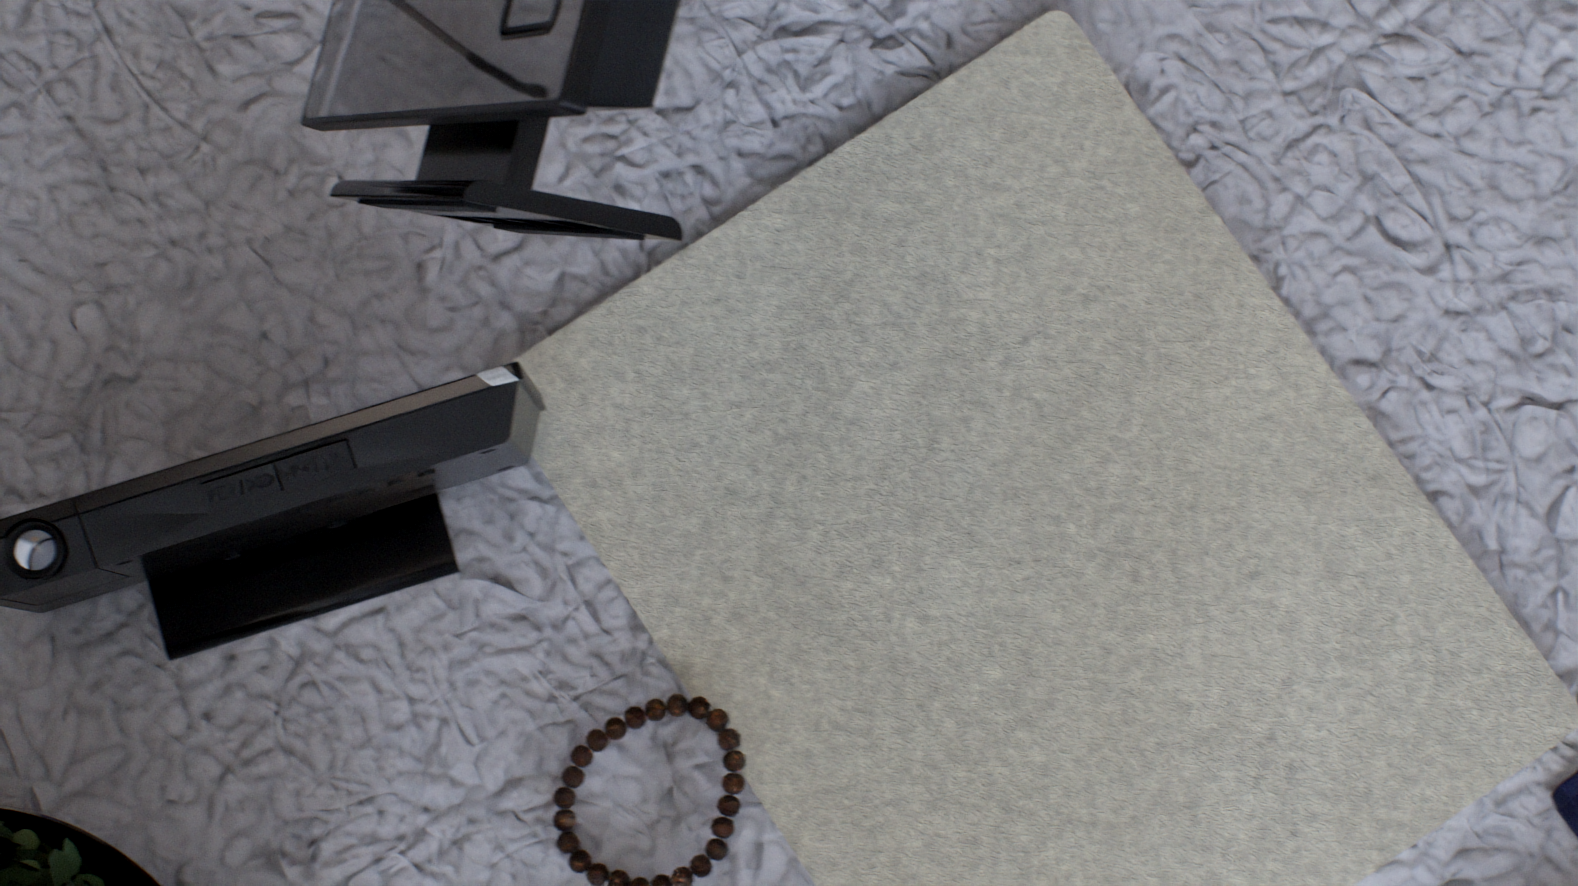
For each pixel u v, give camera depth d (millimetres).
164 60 970
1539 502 920
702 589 918
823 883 895
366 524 926
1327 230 943
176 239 955
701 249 944
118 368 945
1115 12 963
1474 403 928
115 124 965
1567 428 925
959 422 928
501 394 843
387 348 944
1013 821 898
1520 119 949
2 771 916
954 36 963
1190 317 934
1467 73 953
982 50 962
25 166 962
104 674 922
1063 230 942
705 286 941
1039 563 917
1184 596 913
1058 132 950
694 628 915
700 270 942
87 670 922
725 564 920
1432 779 897
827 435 928
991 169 947
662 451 929
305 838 908
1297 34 959
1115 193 944
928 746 904
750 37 965
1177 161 946
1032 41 957
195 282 951
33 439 941
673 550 921
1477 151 947
